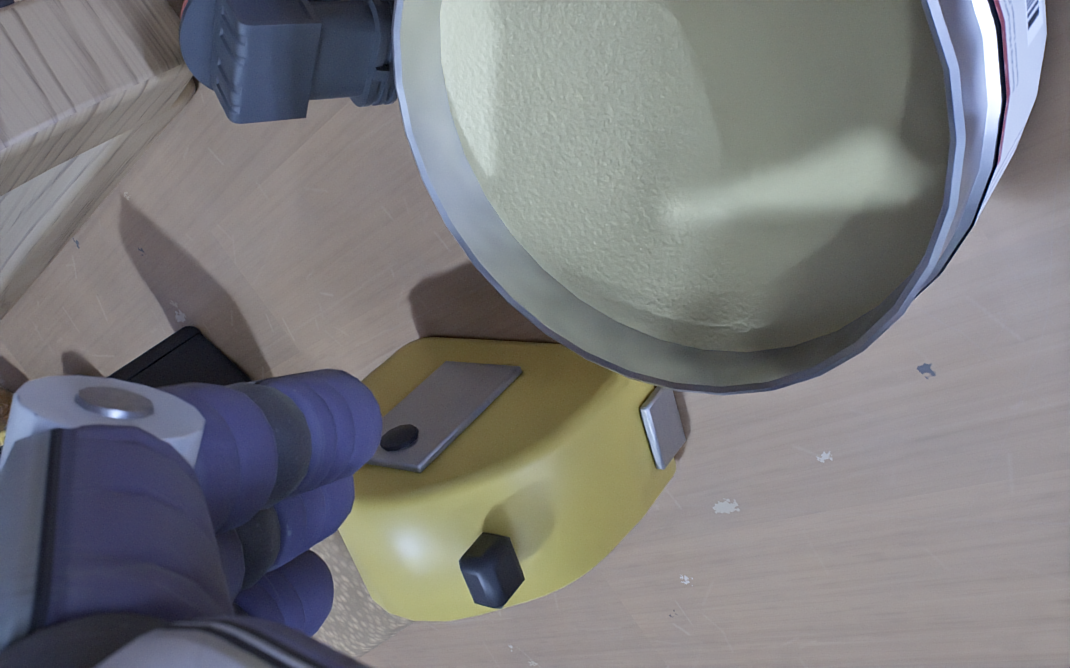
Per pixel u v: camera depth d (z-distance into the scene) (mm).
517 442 185
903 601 203
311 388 99
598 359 157
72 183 257
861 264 134
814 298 141
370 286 247
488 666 320
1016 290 155
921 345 169
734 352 153
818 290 140
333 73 188
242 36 171
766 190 136
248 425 85
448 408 201
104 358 358
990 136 116
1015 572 184
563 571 191
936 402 174
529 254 167
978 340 163
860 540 201
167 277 301
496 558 175
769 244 141
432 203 218
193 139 255
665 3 130
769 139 132
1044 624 186
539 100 150
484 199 165
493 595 176
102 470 62
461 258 223
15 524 55
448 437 191
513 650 305
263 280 272
